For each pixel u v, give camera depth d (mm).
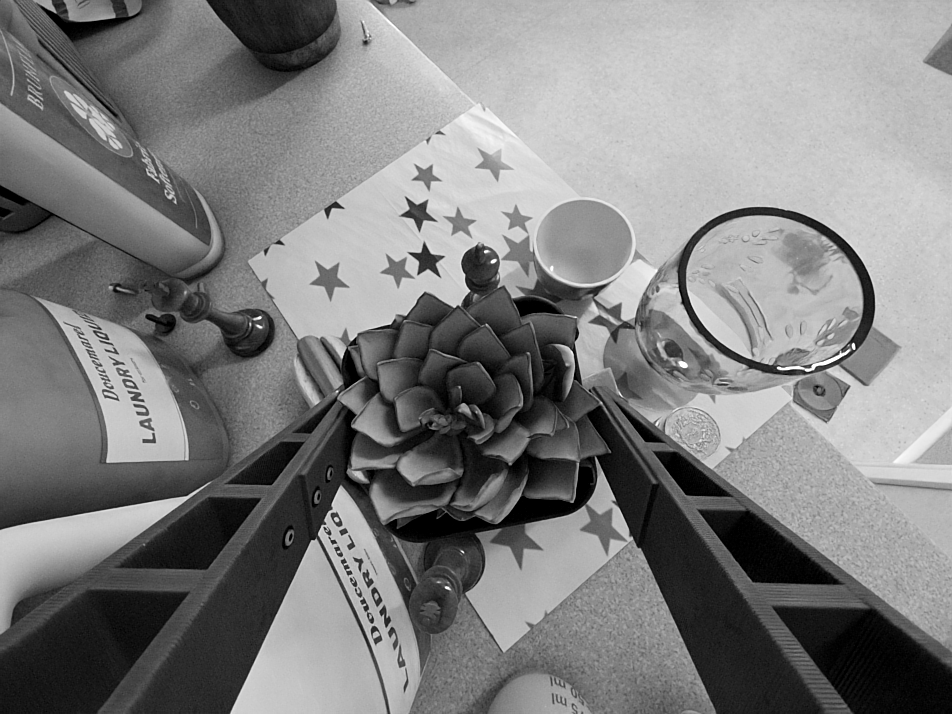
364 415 82
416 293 339
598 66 1536
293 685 127
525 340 83
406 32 1673
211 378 334
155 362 292
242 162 397
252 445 315
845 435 1099
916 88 1391
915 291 1194
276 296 349
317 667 141
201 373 336
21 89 213
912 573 255
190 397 298
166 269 337
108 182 259
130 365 265
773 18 1532
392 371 85
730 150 1383
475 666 261
